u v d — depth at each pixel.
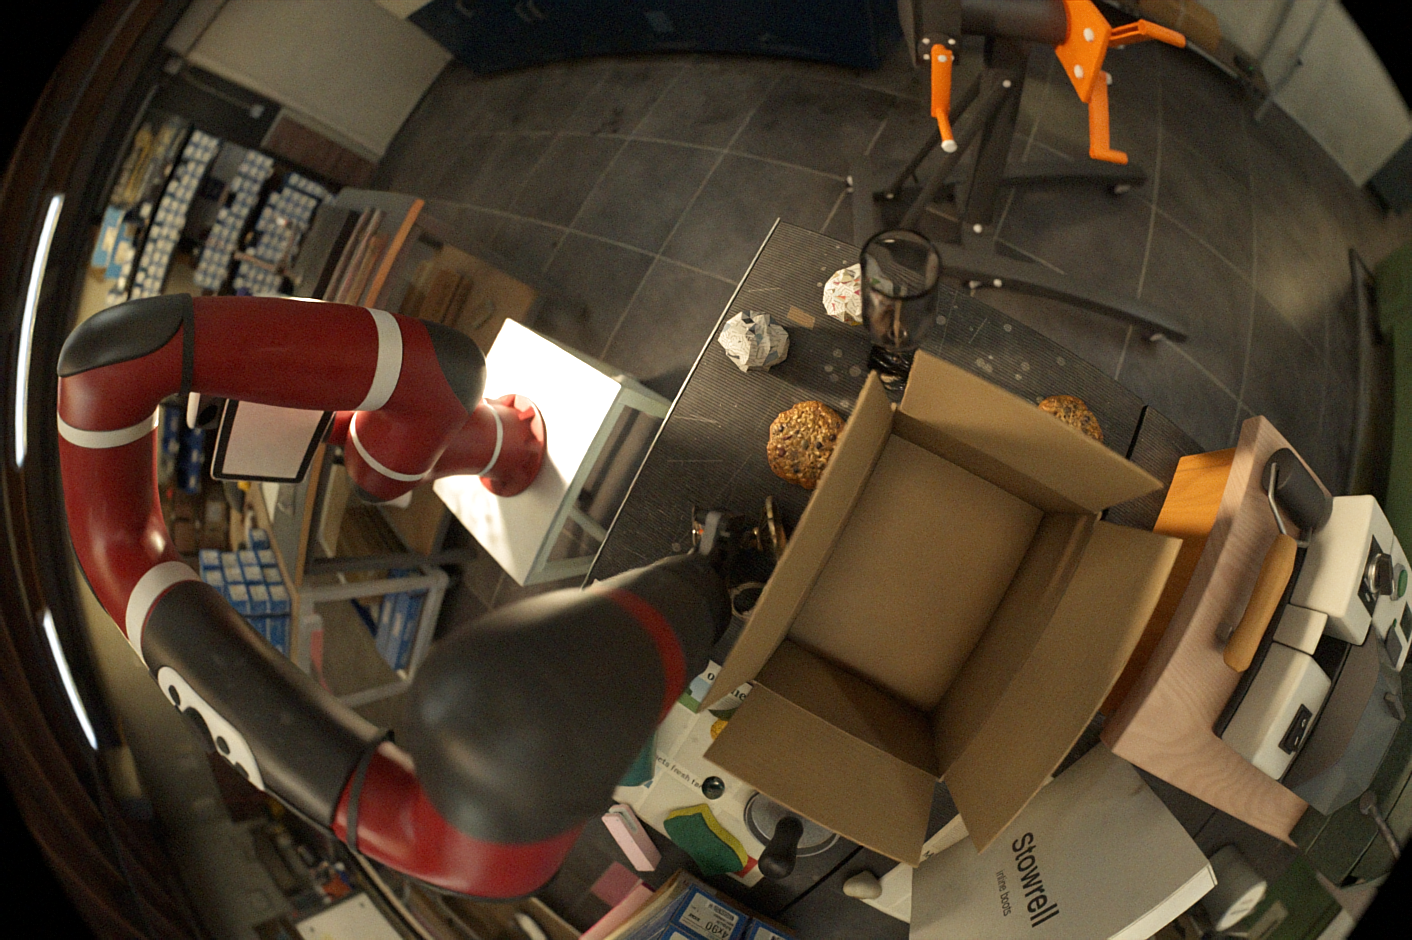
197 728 0.105
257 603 0.838
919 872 0.365
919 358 0.241
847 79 1.259
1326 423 0.552
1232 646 0.161
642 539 0.534
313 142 1.930
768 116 1.359
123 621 0.098
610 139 1.609
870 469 0.370
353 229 0.893
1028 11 0.320
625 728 0.153
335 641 2.218
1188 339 0.842
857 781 0.275
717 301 1.376
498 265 1.138
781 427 0.468
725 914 0.362
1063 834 0.258
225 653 0.142
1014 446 0.263
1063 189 0.993
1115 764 0.279
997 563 0.395
